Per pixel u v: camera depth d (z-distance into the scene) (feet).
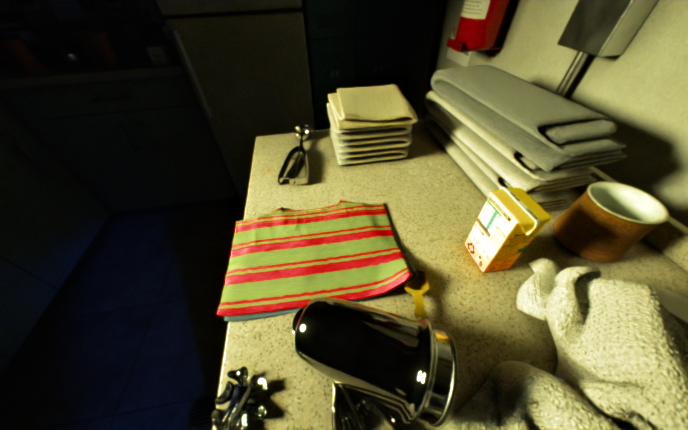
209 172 5.077
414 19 3.169
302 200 1.499
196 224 5.499
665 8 1.289
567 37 1.617
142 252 5.002
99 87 3.765
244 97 3.981
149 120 4.204
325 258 1.166
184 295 4.320
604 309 0.780
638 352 0.629
